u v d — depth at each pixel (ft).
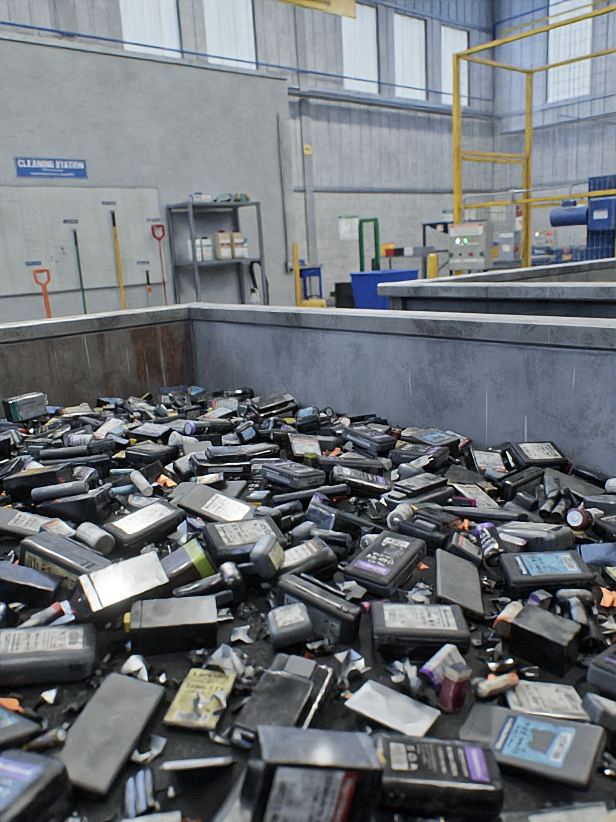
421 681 2.387
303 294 46.448
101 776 2.049
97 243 19.741
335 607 2.724
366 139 48.367
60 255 19.092
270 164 23.422
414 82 51.242
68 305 19.489
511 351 5.267
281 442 5.419
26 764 1.968
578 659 2.710
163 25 37.720
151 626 2.598
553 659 2.605
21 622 2.839
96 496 3.790
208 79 21.447
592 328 4.707
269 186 23.516
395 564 3.092
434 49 51.718
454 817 1.951
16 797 1.845
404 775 1.939
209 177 21.933
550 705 2.388
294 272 24.734
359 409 6.664
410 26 50.311
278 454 4.922
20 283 18.488
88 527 3.438
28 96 18.052
